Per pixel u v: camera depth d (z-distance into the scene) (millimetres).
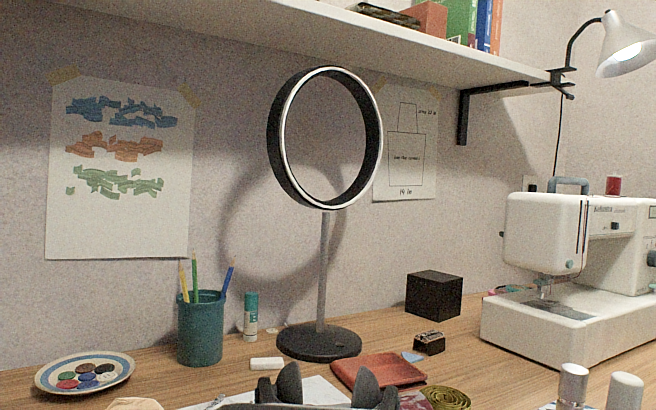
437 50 746
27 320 618
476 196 1137
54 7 601
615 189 815
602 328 698
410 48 742
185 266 737
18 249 605
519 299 789
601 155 1271
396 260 1002
